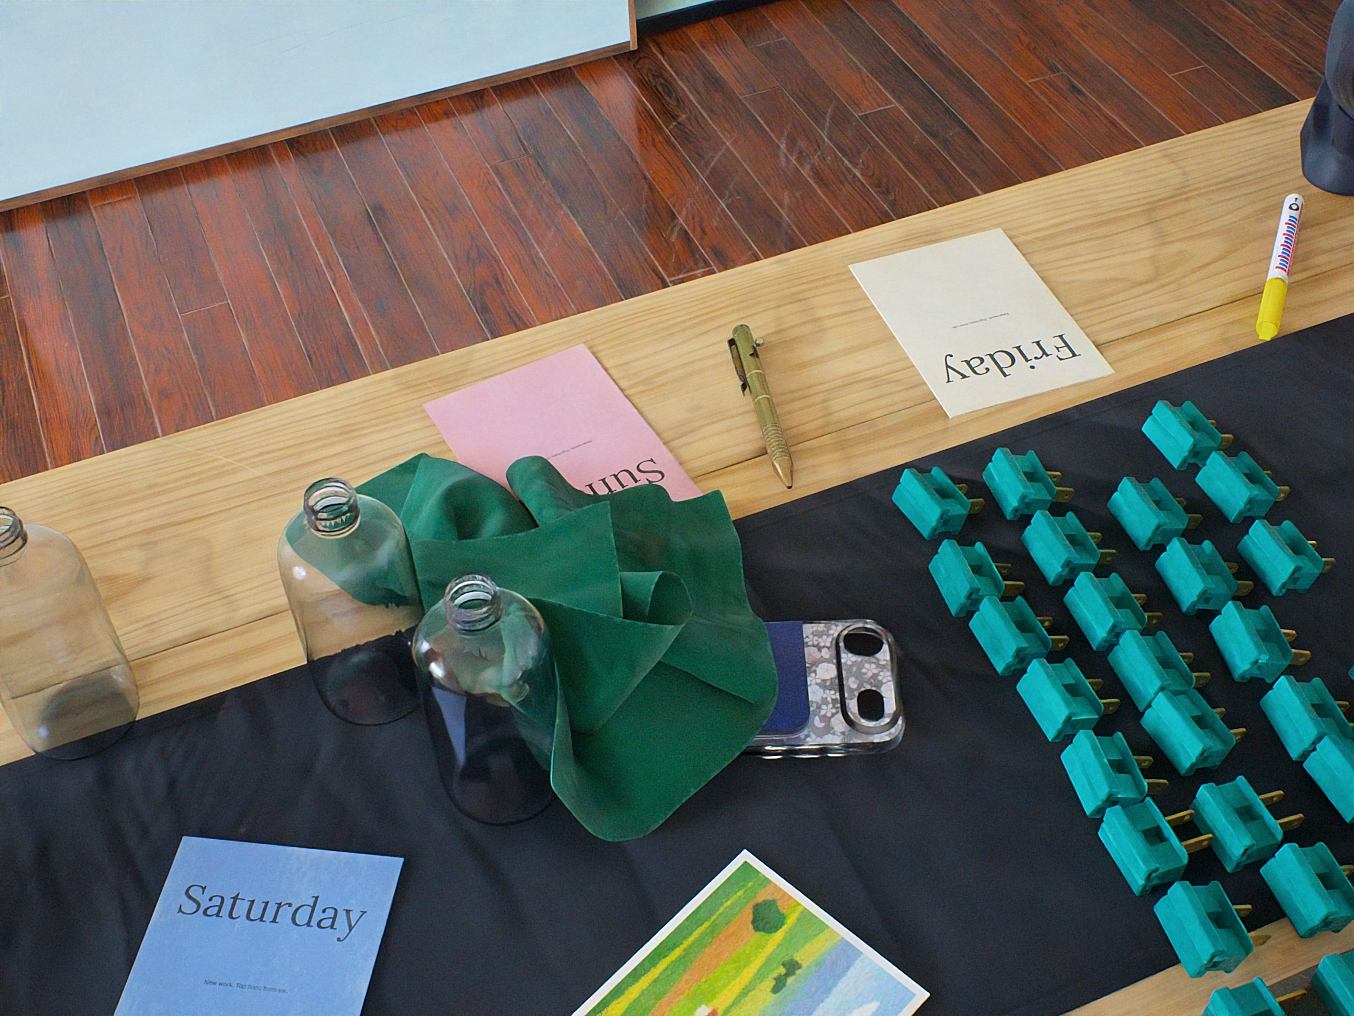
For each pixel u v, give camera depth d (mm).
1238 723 801
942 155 2411
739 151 2435
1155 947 722
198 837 777
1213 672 822
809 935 729
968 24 2652
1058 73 2548
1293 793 773
